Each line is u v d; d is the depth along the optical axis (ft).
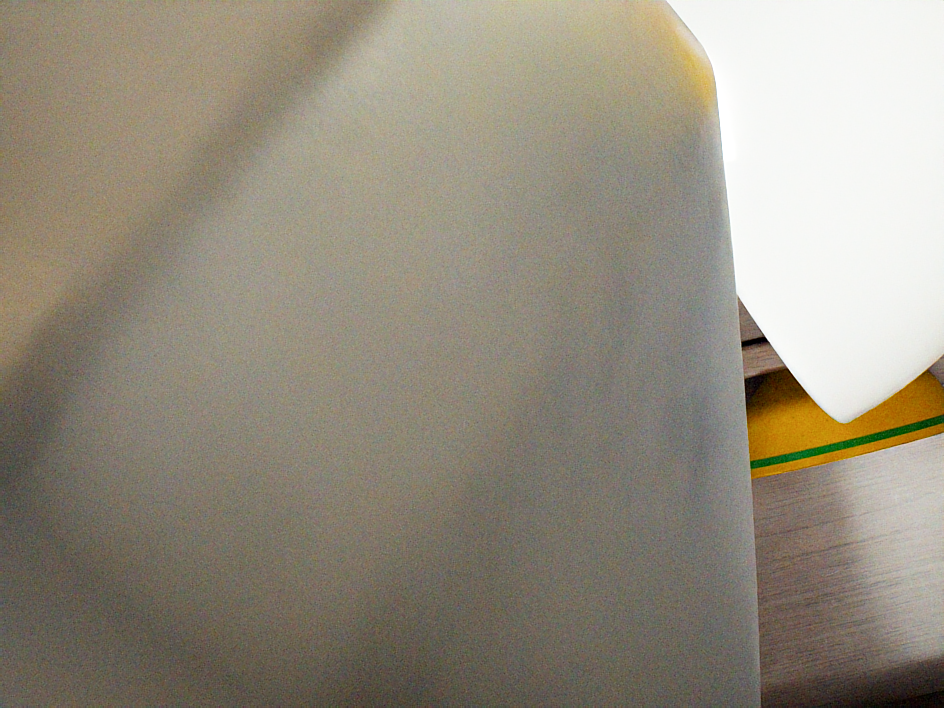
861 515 10.227
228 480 0.294
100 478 0.281
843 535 10.228
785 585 10.237
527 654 0.348
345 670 0.304
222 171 0.306
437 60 0.338
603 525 0.366
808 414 9.199
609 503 0.367
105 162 0.304
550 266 0.348
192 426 0.292
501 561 0.337
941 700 9.893
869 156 0.971
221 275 0.300
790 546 10.246
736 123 0.954
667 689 0.394
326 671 0.302
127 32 0.324
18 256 0.292
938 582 10.176
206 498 0.291
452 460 0.325
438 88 0.336
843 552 10.223
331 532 0.305
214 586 0.289
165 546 0.285
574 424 0.353
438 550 0.321
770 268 0.973
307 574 0.301
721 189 0.402
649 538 0.381
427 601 0.320
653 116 0.377
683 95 0.387
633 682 0.382
